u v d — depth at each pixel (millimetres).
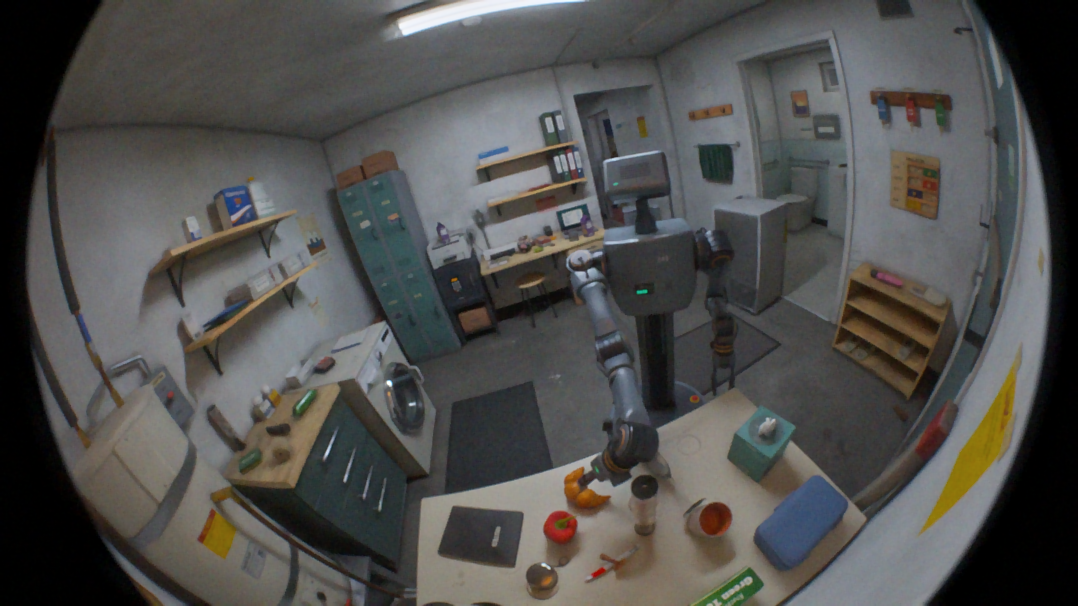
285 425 834
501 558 485
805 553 235
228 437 706
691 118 2548
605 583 392
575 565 449
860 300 1169
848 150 1115
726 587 260
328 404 1021
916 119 557
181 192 716
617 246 871
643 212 848
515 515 595
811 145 2747
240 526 335
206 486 312
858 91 871
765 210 1781
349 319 2200
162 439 243
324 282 1978
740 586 248
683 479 576
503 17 1328
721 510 435
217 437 645
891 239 968
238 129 1143
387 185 2204
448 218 2825
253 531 368
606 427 563
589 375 2053
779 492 426
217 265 947
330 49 989
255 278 1036
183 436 342
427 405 1919
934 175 550
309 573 437
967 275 415
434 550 521
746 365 1627
